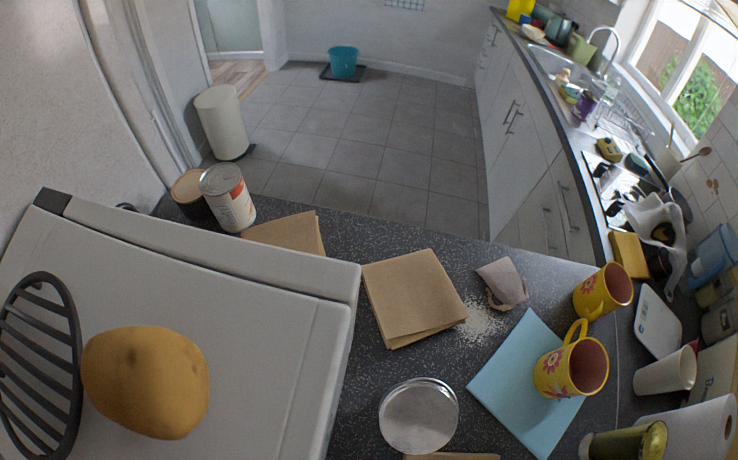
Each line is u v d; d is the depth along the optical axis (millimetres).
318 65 2626
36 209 201
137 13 823
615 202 588
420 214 1686
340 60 2285
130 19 829
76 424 97
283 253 201
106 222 203
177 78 1334
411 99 2351
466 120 2250
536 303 463
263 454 128
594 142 777
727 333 306
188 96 1493
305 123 2081
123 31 846
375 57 2541
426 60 2455
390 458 326
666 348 380
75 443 97
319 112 2165
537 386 365
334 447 332
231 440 130
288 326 172
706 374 280
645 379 333
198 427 131
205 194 412
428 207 1718
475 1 1832
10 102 140
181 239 201
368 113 2189
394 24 2206
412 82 2527
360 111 2198
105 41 269
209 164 1817
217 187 425
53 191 219
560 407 353
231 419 137
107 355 101
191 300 175
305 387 153
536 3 1550
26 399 97
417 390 279
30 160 208
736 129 329
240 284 184
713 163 476
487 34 2027
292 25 2351
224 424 135
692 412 188
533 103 1115
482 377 388
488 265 500
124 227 202
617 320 443
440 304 431
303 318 176
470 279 484
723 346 267
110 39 277
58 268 170
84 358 98
